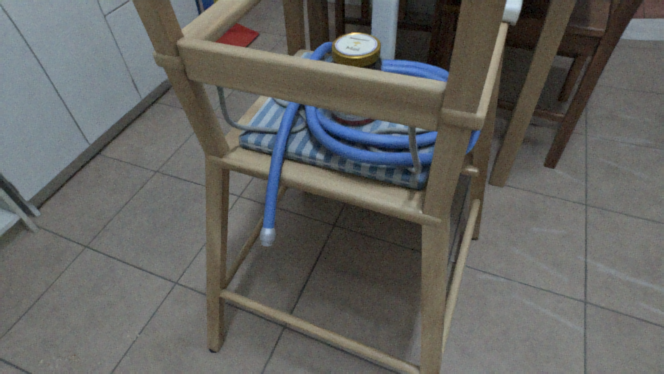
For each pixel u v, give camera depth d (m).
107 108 1.430
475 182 0.937
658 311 0.975
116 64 1.417
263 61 0.429
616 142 1.362
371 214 1.225
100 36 1.330
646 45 1.737
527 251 1.106
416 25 1.589
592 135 1.392
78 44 1.265
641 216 1.157
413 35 1.924
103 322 1.049
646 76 1.594
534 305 1.003
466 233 0.922
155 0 0.420
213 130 0.571
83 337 1.024
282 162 0.594
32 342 1.024
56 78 1.228
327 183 0.559
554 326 0.965
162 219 1.267
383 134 0.587
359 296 1.049
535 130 1.427
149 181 1.384
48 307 1.087
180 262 1.156
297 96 0.444
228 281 0.883
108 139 1.534
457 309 1.010
